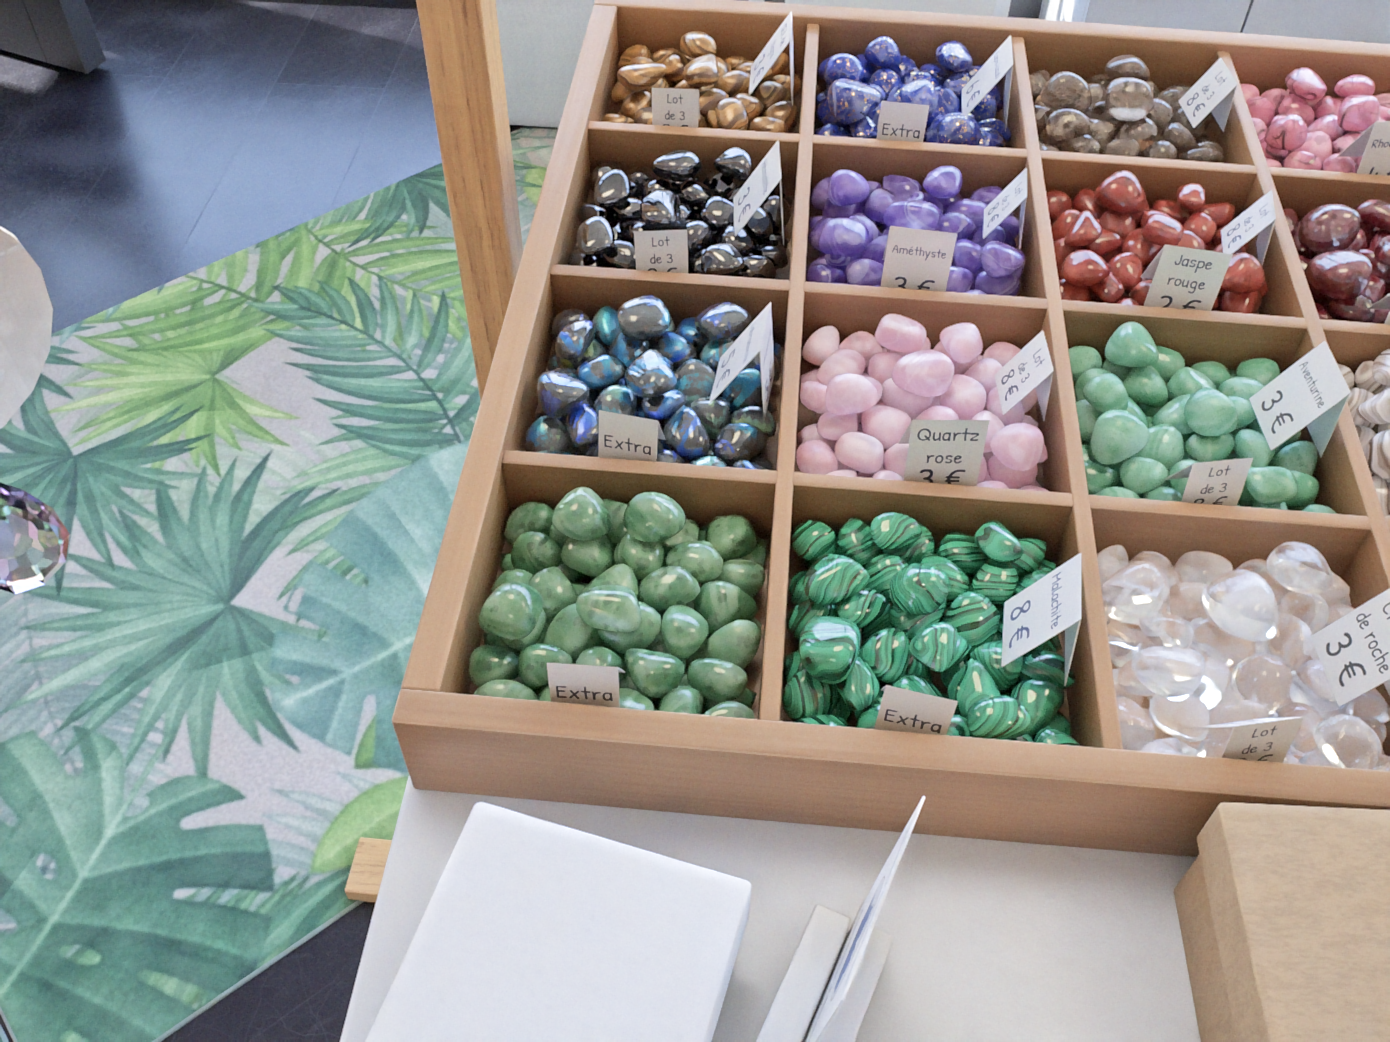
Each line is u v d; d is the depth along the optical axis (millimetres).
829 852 397
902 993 369
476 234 605
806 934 364
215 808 1256
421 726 377
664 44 658
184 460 1550
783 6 645
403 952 375
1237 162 593
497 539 453
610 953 328
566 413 475
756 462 481
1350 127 597
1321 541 442
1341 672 401
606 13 639
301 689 1345
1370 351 507
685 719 379
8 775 1275
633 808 405
